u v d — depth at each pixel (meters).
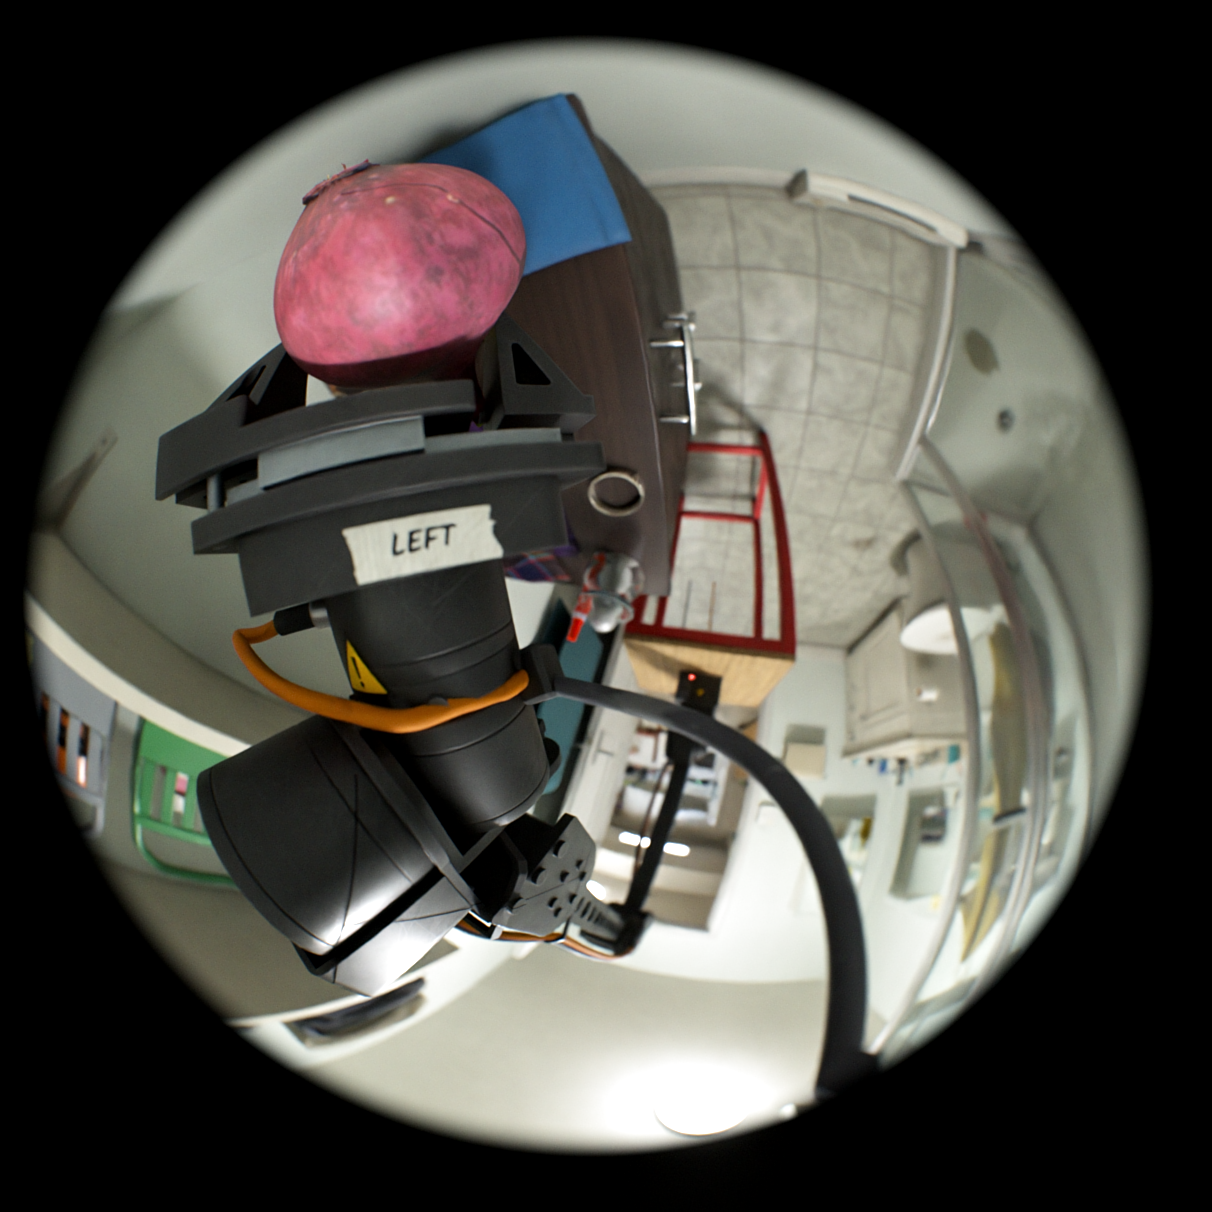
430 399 0.053
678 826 5.325
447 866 0.058
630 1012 0.567
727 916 1.091
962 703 0.785
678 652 0.587
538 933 0.082
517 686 0.086
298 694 0.052
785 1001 0.451
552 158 0.064
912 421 0.548
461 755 0.072
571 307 0.179
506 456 0.063
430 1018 0.303
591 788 1.242
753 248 0.403
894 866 0.785
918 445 0.560
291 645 0.311
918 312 0.293
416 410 0.053
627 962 1.023
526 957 0.951
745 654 0.524
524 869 0.078
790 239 0.334
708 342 0.703
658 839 0.436
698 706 0.616
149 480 0.089
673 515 0.522
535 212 0.106
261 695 0.254
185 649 0.158
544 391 0.088
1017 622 0.222
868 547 1.082
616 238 0.121
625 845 3.382
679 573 1.724
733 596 1.744
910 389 0.499
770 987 0.621
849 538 1.096
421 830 0.052
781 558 0.610
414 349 0.051
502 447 0.062
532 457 0.065
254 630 0.065
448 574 0.069
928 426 0.486
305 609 0.074
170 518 0.128
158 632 0.120
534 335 0.207
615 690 0.079
